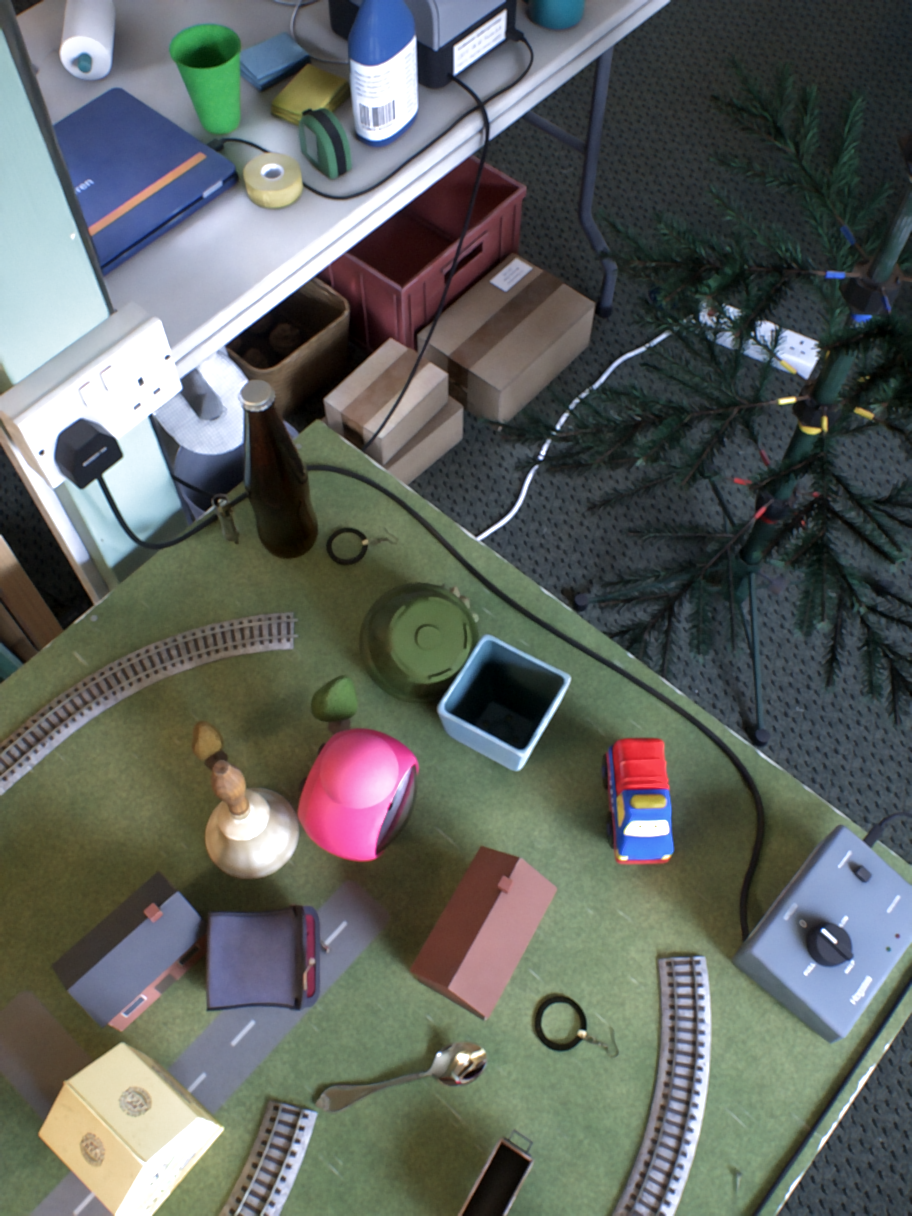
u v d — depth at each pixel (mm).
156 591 1115
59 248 845
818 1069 904
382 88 1321
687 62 2617
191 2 1533
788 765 1790
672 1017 919
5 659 1619
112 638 1090
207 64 1378
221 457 1878
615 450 1350
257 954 883
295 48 1456
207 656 1077
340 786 882
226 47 1357
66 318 892
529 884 910
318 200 1350
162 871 981
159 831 998
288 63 1444
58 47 1487
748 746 1037
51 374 898
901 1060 1580
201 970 941
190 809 1008
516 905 901
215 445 1793
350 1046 913
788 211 2384
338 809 908
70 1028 919
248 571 1126
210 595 1113
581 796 1014
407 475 2019
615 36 1547
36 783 1020
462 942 882
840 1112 889
